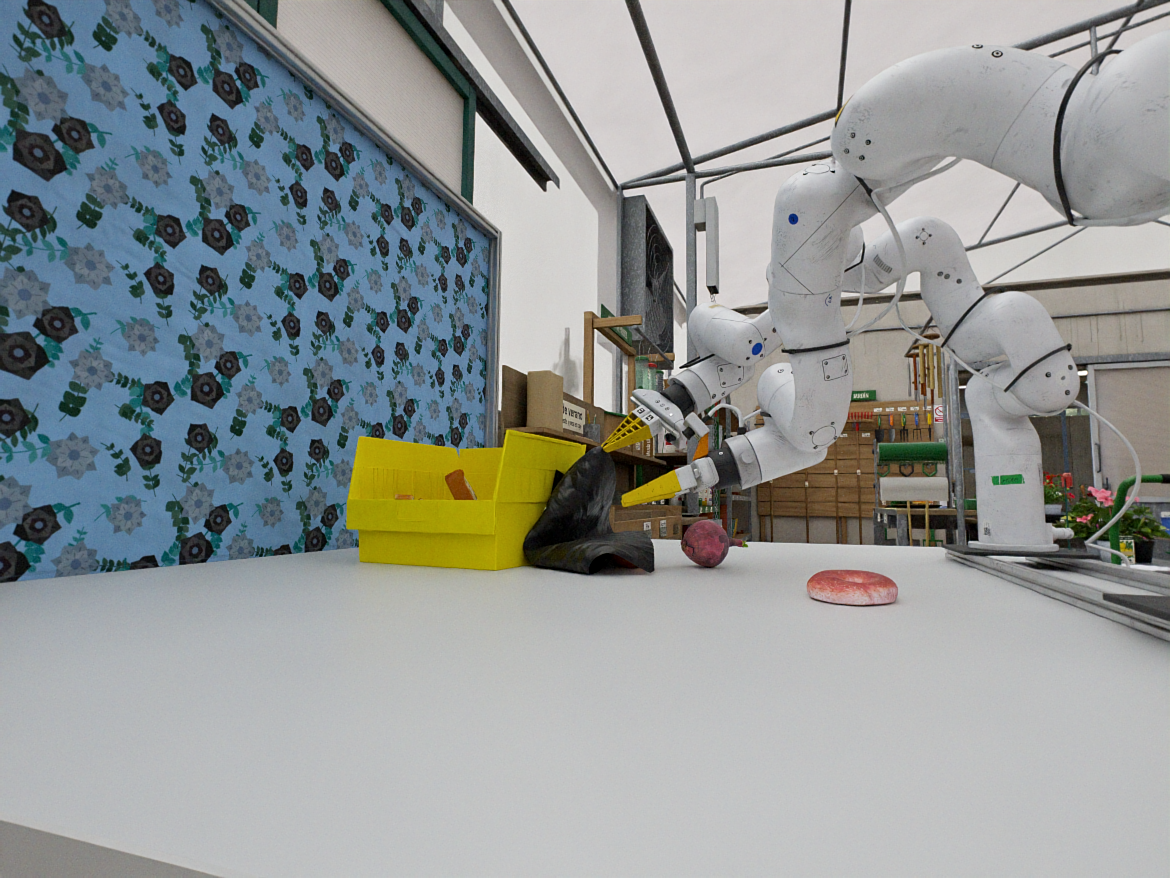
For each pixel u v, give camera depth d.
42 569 0.773
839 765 0.243
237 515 1.041
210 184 1.007
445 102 1.929
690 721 0.290
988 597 0.686
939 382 3.313
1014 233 6.443
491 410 1.852
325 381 1.240
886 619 0.550
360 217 1.350
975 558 0.990
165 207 0.934
